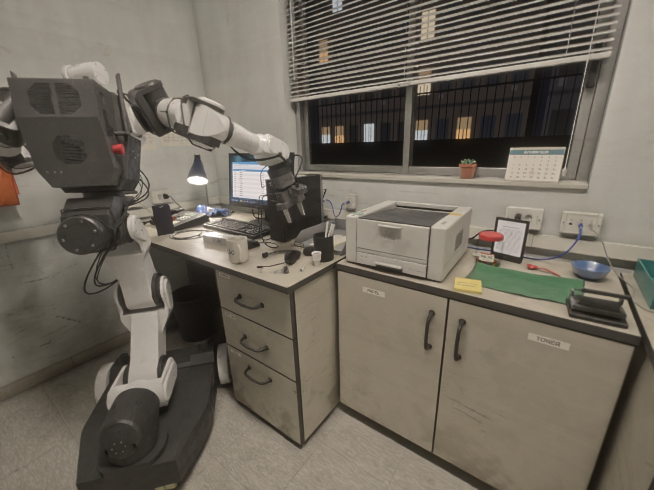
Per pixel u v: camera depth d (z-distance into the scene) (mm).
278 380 1184
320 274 1109
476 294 895
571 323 758
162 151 1941
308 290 1082
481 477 1037
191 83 2018
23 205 1470
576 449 833
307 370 1161
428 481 1103
